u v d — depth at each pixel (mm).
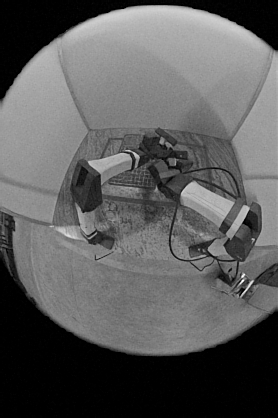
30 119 215
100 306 598
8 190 137
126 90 541
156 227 531
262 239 359
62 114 470
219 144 808
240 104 492
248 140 579
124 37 173
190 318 549
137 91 552
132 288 832
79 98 531
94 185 233
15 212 173
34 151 320
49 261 763
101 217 538
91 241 368
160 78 461
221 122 690
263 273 712
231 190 629
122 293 780
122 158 332
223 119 659
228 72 316
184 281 890
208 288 810
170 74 430
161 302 741
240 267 892
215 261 988
